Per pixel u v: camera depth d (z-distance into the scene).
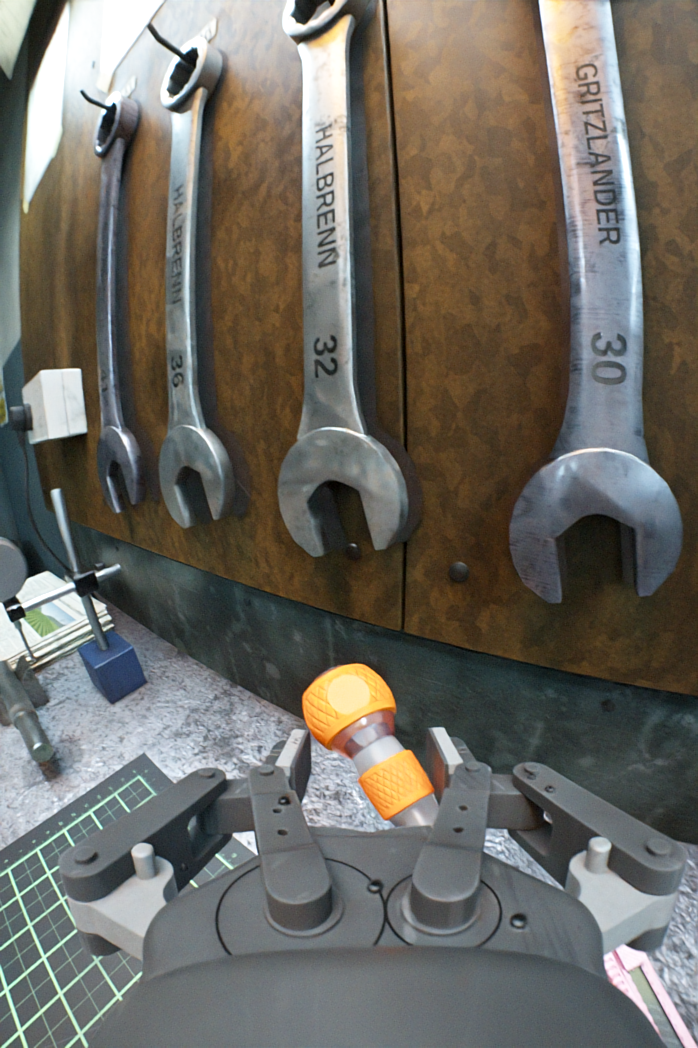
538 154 0.089
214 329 0.202
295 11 0.086
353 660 0.252
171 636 0.415
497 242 0.113
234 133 0.145
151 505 0.305
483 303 0.125
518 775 0.090
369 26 0.088
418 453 0.162
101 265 0.224
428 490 0.166
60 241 0.295
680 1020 0.063
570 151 0.074
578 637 0.147
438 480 0.161
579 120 0.068
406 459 0.165
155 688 0.345
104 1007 0.083
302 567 0.223
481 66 0.080
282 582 0.238
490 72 0.080
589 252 0.086
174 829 0.069
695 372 0.092
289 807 0.074
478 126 0.094
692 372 0.093
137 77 0.161
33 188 0.314
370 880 0.054
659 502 0.099
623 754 0.163
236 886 0.050
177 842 0.068
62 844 0.164
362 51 0.095
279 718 0.316
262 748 0.280
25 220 0.355
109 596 0.518
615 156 0.068
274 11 0.099
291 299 0.168
